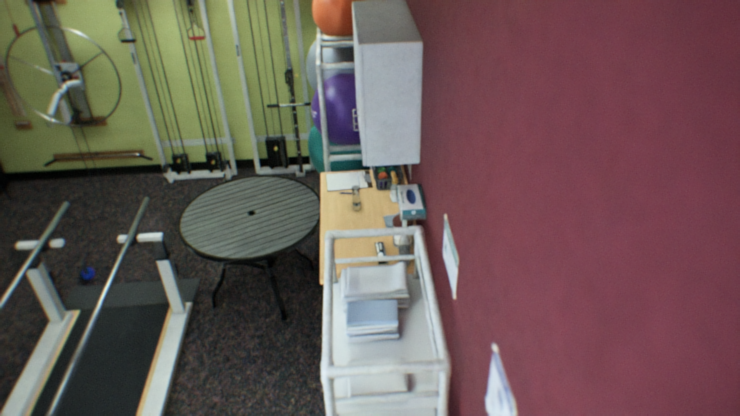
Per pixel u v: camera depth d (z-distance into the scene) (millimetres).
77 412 3542
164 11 5012
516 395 1539
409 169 3762
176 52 5227
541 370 1316
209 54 5123
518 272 1449
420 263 3023
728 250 639
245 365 3866
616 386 938
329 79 4253
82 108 5434
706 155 668
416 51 2851
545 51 1165
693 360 719
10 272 4681
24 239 5037
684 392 743
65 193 5630
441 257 2668
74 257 4825
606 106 912
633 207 846
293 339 4048
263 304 4336
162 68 5301
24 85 5282
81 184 5761
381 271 2997
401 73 2911
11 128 5512
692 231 704
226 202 4190
